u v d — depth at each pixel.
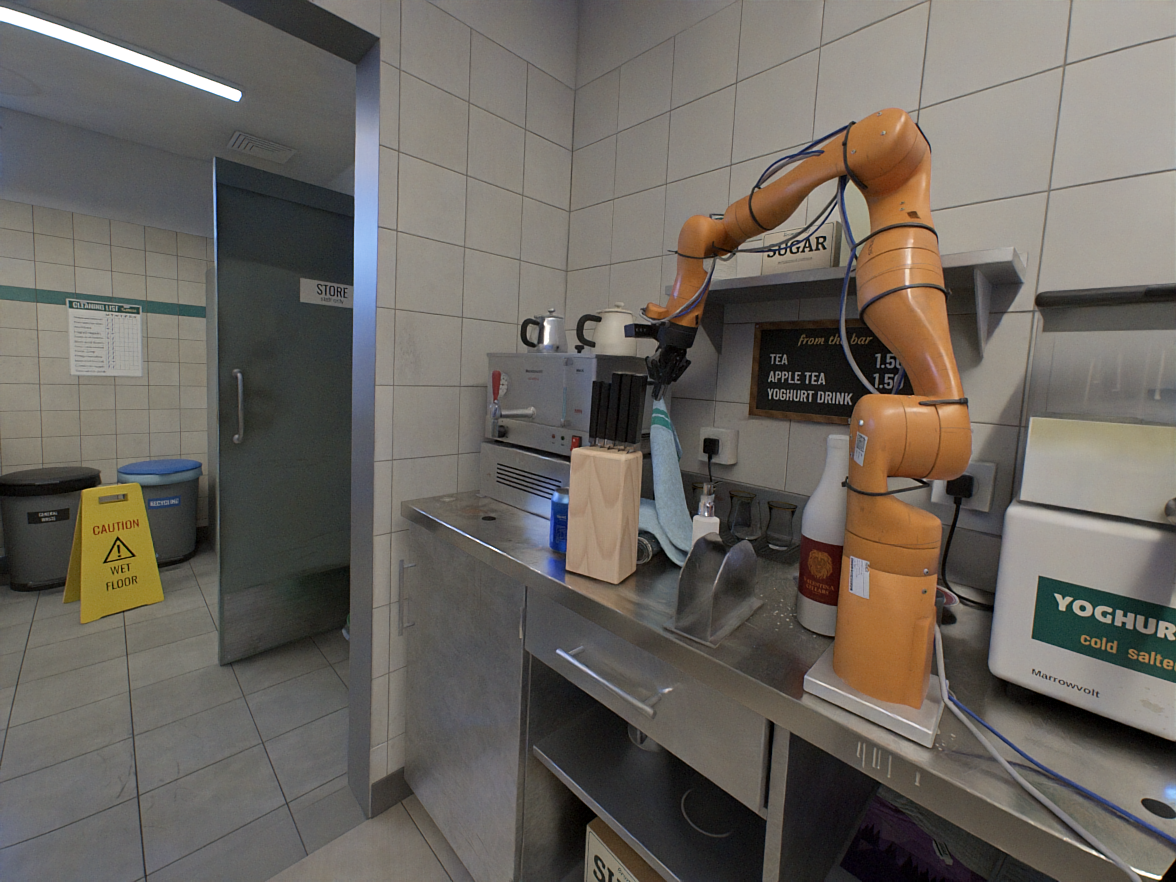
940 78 0.932
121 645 2.112
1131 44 0.759
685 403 1.355
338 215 2.153
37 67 2.202
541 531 1.099
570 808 1.093
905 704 0.526
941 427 0.502
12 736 1.592
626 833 0.817
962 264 0.753
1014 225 0.861
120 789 1.422
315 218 2.089
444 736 1.188
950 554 0.920
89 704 1.755
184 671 1.955
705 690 0.663
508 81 1.461
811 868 0.707
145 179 2.982
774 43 1.157
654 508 1.046
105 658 2.020
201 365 3.244
